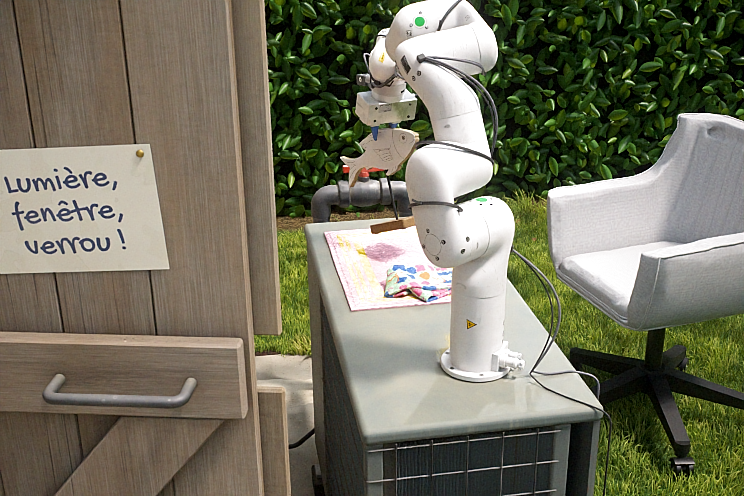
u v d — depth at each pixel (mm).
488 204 1541
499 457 1560
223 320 1020
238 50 926
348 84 4384
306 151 4369
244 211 983
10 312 1037
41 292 1024
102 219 984
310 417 2831
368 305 1897
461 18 1627
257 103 945
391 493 1559
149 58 915
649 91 4559
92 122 945
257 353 3224
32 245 1002
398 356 1706
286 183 4490
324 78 4324
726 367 3047
